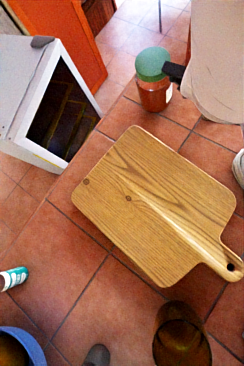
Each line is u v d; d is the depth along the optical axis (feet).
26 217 5.092
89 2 5.824
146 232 1.133
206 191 1.124
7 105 2.397
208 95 0.289
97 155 1.384
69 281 1.209
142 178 1.217
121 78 5.582
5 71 2.550
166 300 1.083
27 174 5.409
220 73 0.176
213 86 0.225
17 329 1.057
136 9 6.114
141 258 1.104
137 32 5.880
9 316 1.228
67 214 1.319
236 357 0.966
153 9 5.979
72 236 1.275
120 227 1.169
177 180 1.171
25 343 0.959
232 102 0.221
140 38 5.802
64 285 1.209
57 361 1.113
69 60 2.805
